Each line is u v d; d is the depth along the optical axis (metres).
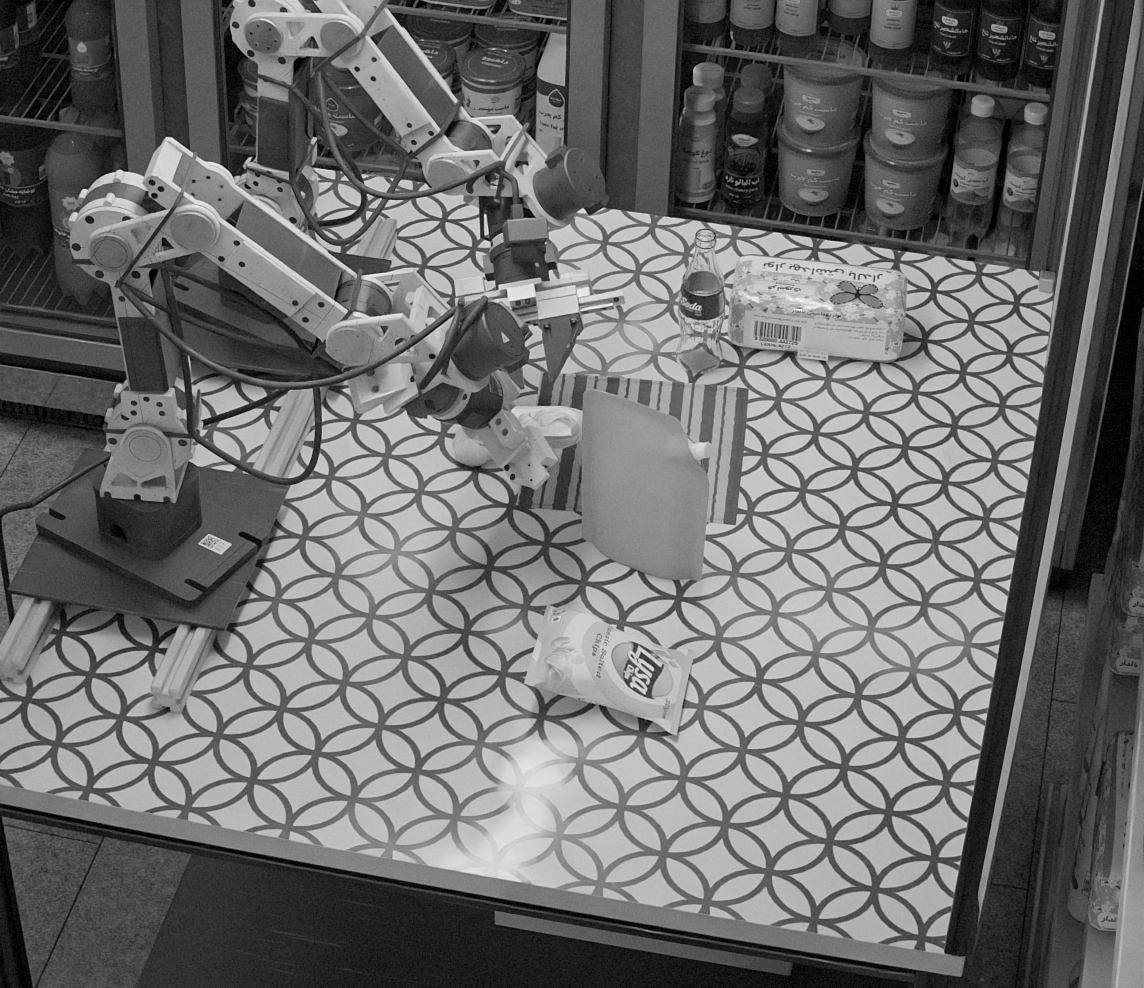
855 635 2.695
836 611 2.721
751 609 2.721
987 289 3.149
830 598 2.736
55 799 2.506
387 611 2.706
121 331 2.522
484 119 2.832
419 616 2.701
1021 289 3.151
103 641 2.662
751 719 2.602
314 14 2.729
